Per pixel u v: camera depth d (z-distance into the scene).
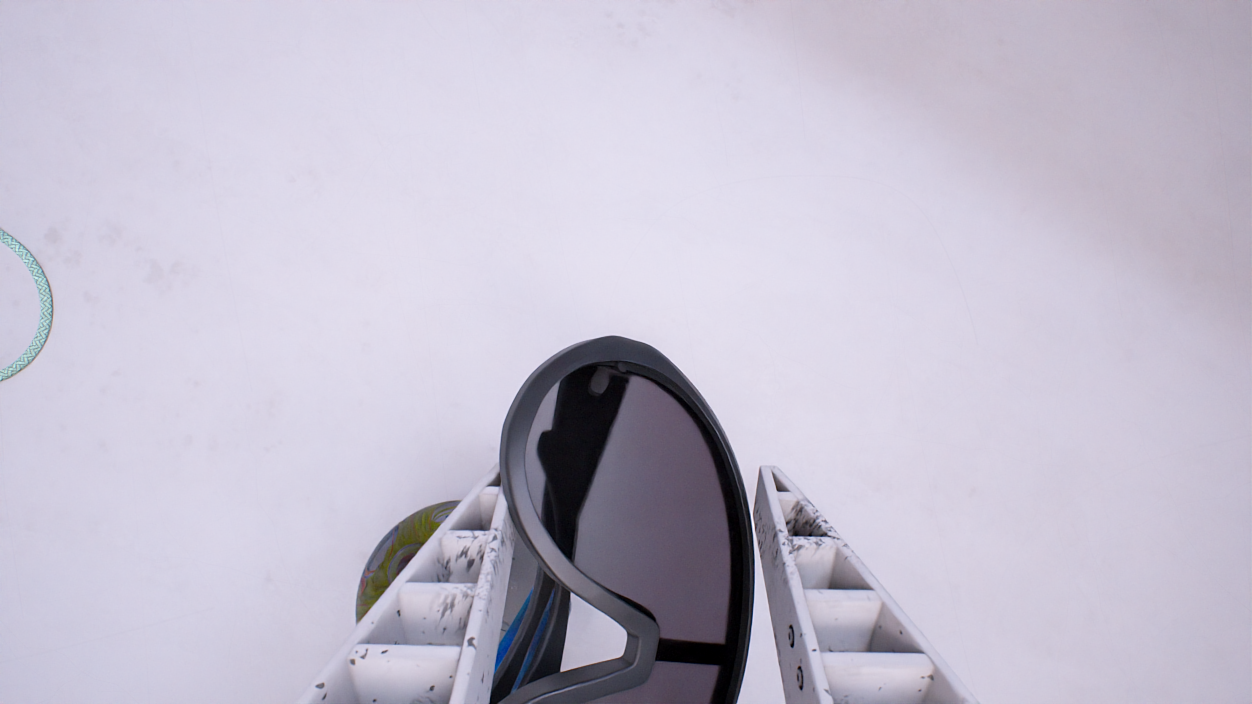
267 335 0.387
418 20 0.396
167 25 0.388
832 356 0.405
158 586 0.381
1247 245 0.421
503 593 0.179
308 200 0.390
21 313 0.380
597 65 0.401
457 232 0.394
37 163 0.382
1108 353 0.415
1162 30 0.421
